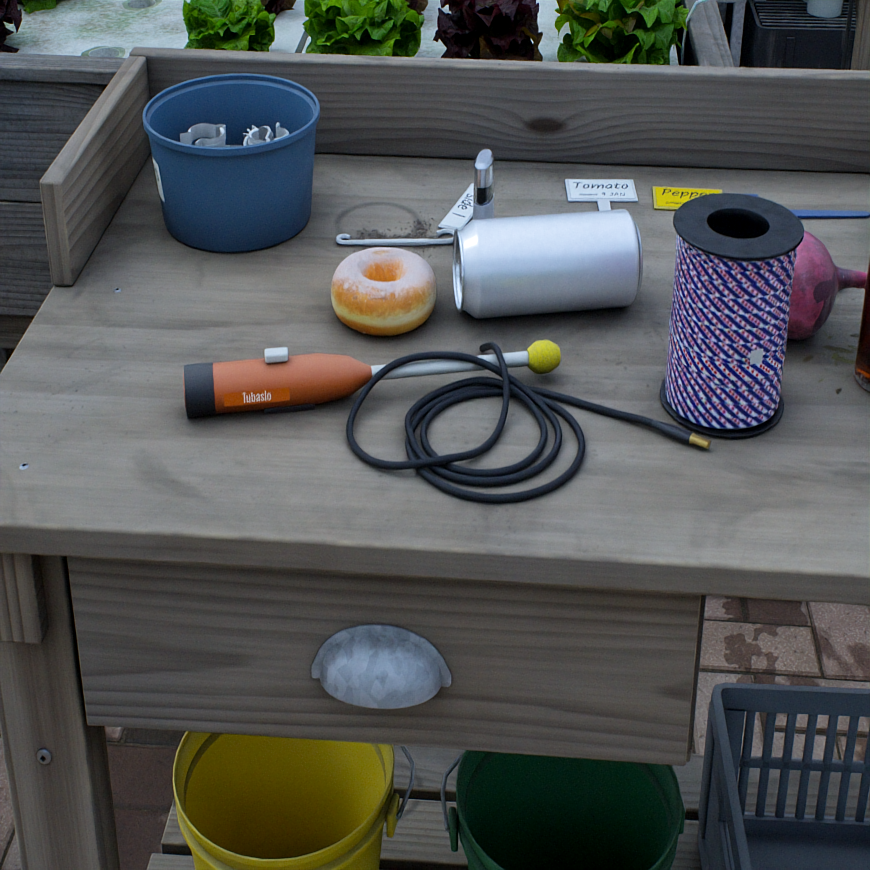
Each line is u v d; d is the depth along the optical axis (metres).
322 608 0.977
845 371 1.101
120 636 1.002
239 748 1.429
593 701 0.988
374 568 0.935
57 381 1.089
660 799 1.344
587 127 1.402
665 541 0.930
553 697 0.990
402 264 1.167
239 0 2.365
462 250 1.131
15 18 2.370
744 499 0.967
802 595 0.914
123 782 2.020
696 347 1.012
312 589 0.971
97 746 1.085
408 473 0.991
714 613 2.311
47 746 1.059
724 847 1.366
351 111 1.417
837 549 0.923
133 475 0.989
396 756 1.629
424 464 0.984
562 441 1.023
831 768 1.485
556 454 1.004
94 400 1.067
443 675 0.988
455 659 0.984
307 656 0.995
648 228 1.303
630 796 1.391
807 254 1.096
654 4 2.255
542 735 1.005
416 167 1.413
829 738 1.469
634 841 1.396
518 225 1.140
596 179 1.384
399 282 1.138
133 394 1.074
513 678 0.987
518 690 0.990
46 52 2.388
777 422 1.040
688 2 2.474
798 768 1.487
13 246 2.351
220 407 1.039
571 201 1.347
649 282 1.218
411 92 1.403
